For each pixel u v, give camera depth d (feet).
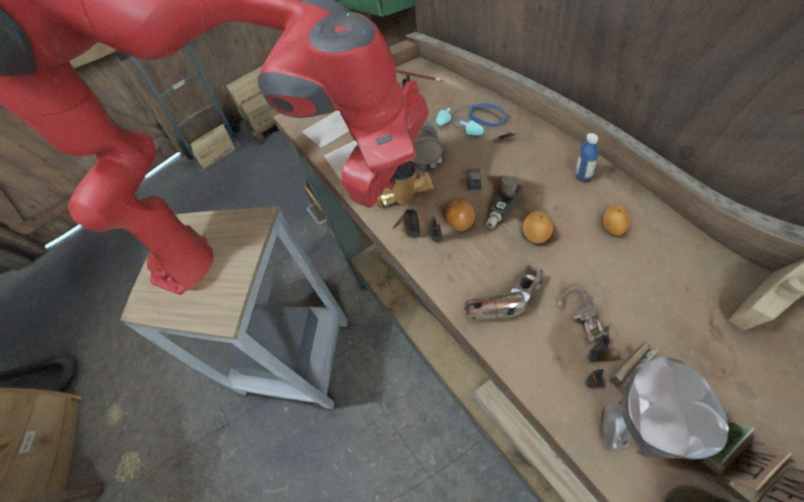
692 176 1.850
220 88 8.205
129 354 5.353
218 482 3.942
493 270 1.887
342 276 5.573
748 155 1.537
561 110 2.320
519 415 3.171
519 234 1.988
